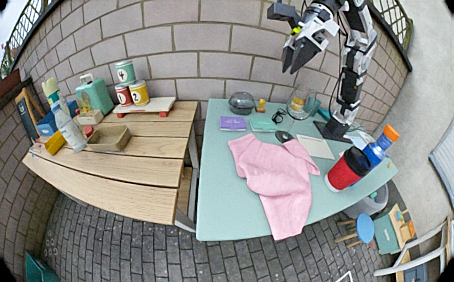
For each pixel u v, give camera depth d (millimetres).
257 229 197
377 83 504
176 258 535
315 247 581
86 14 190
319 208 223
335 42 391
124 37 348
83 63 353
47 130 267
